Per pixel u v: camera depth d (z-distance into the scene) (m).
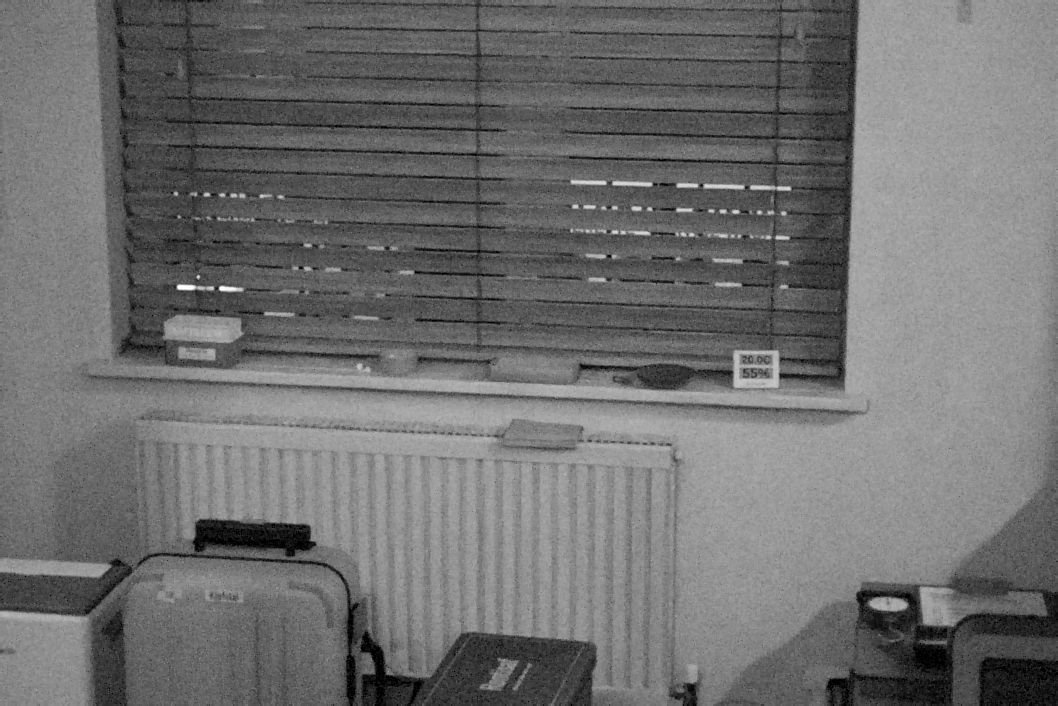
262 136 3.999
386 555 3.954
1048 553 3.855
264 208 4.032
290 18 3.940
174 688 3.423
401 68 3.926
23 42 3.952
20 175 4.014
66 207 4.014
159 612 3.392
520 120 3.912
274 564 3.421
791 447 3.888
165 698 3.426
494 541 3.911
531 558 3.908
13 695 3.520
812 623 3.961
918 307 3.789
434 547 3.932
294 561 3.426
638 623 3.900
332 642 3.372
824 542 3.920
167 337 4.003
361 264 4.032
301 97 3.976
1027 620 3.368
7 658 3.506
